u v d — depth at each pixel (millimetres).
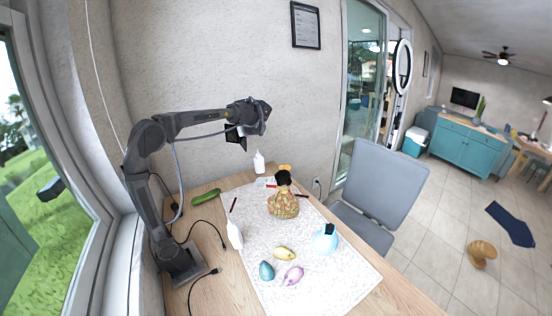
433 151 1914
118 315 124
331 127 1144
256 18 583
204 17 480
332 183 1595
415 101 2170
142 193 244
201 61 564
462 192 1227
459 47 1904
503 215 693
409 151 2157
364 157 762
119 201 340
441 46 2379
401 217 627
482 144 1130
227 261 407
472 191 1178
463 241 746
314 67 857
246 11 547
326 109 1043
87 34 181
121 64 388
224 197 660
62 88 157
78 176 215
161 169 651
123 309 138
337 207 922
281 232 498
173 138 265
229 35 569
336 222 515
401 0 1001
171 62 501
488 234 654
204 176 790
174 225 517
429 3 984
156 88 511
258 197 655
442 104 3544
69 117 191
